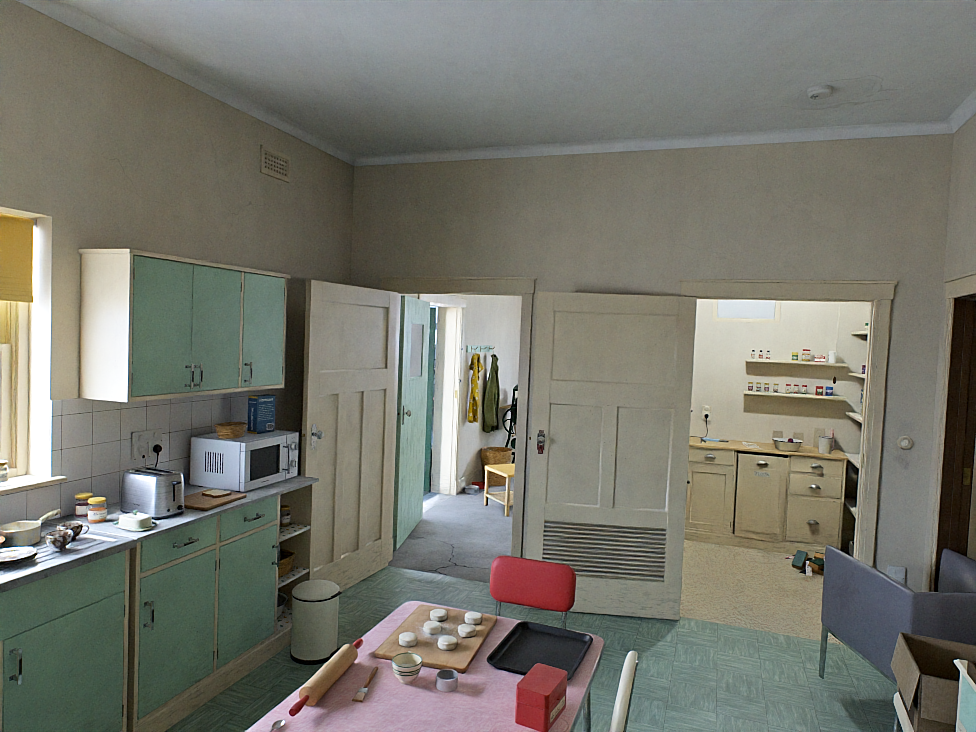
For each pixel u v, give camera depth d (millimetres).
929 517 3766
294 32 2923
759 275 4075
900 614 2930
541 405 4244
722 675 3544
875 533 3901
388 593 4473
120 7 2757
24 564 2344
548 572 2697
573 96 3555
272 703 3107
